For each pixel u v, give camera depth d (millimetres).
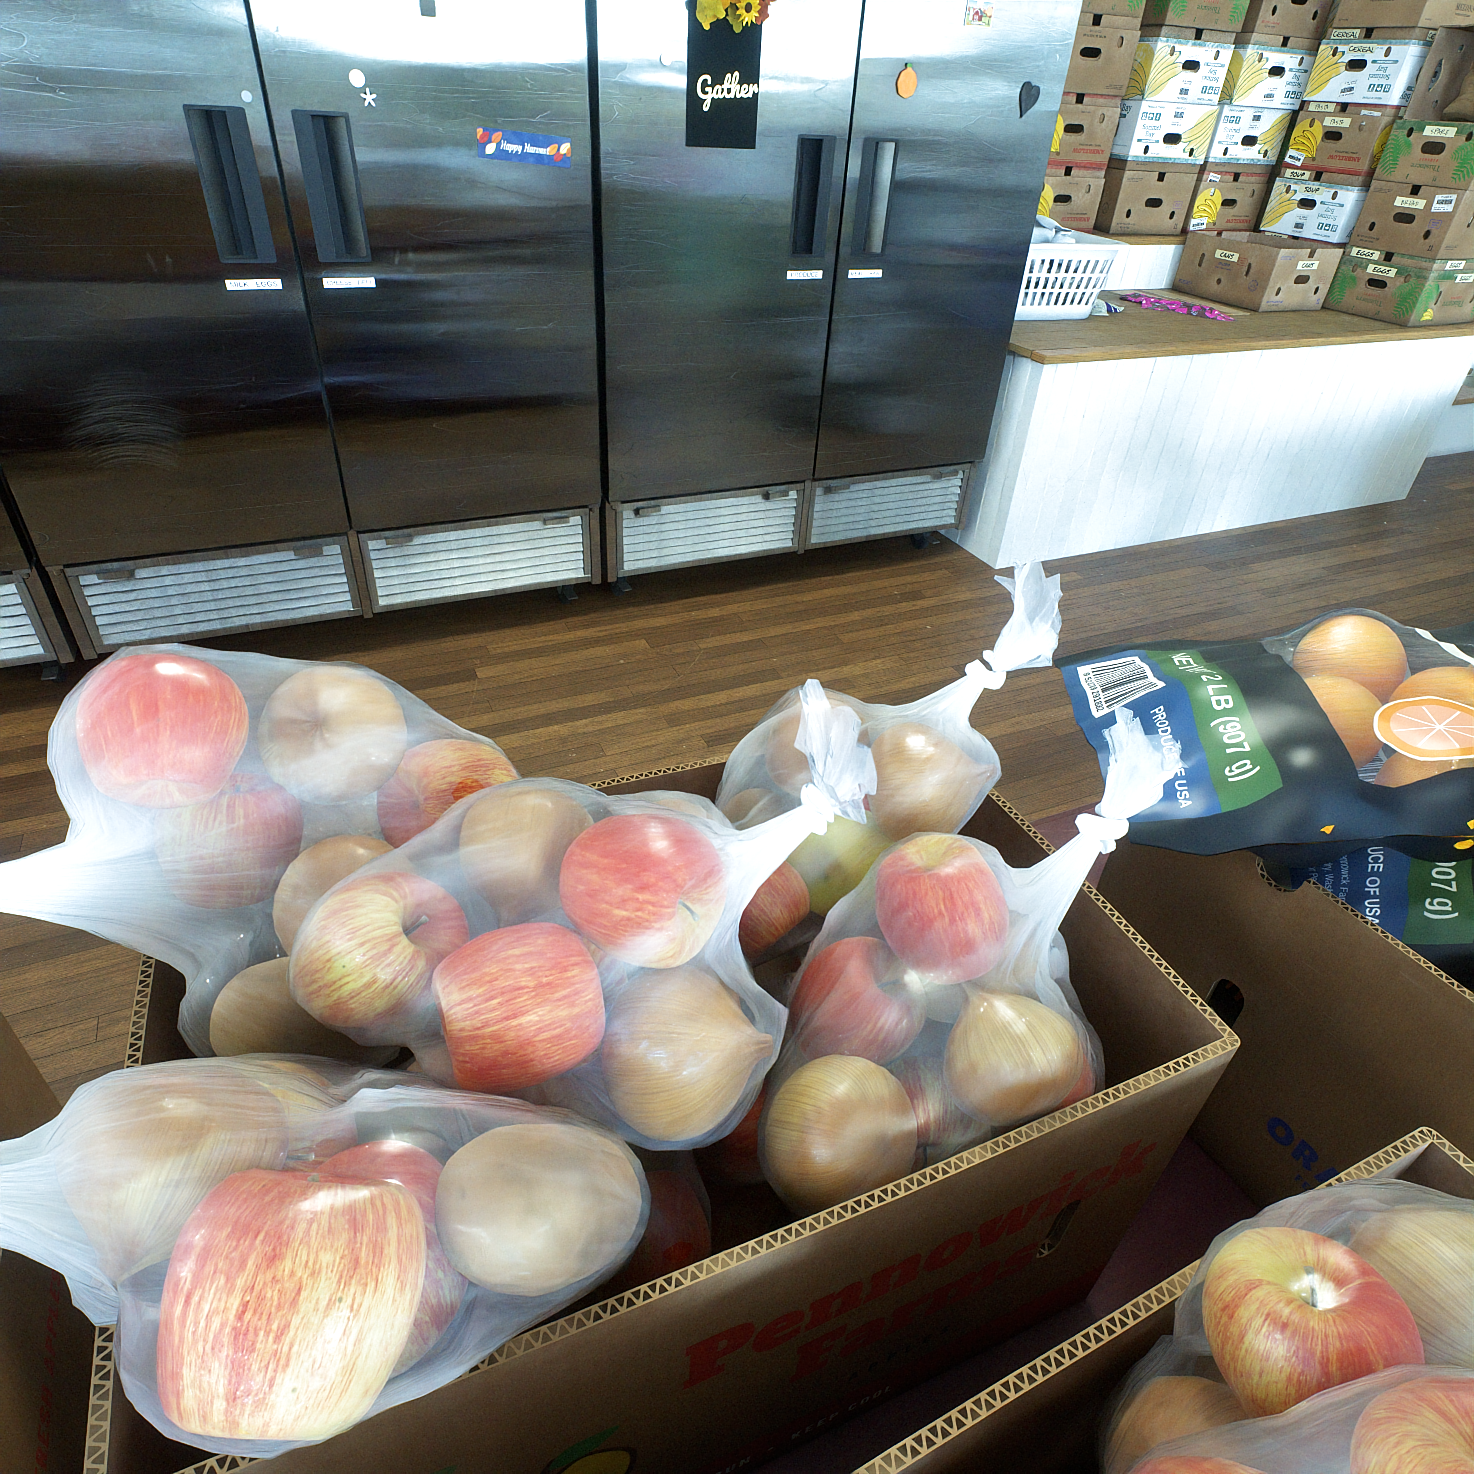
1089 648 2944
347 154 1981
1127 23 3488
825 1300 412
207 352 2058
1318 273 3831
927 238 2648
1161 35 3609
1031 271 3280
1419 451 4153
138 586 2291
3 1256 413
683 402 2604
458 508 2494
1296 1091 614
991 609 3129
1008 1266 497
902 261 2654
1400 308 3742
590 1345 340
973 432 3104
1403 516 4117
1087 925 533
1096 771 2401
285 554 2404
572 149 2145
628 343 2447
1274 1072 626
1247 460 3676
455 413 2356
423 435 2352
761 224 2425
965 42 2393
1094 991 537
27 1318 423
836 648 2850
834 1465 528
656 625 2903
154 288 1956
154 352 2016
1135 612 3174
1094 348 3061
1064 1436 413
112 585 2269
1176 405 3344
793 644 2855
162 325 1996
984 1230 446
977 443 3137
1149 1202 665
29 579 2178
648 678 2645
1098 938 526
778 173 2373
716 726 2468
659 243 2342
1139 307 3748
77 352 1959
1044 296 3342
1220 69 3763
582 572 2801
